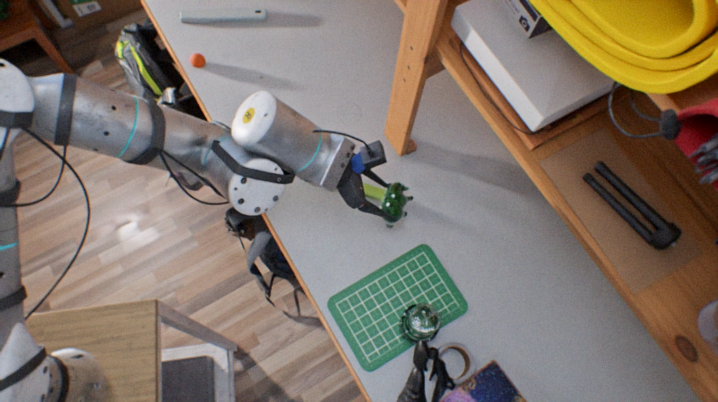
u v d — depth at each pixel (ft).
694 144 1.530
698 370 2.362
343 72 4.502
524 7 2.554
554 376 3.653
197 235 7.317
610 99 1.584
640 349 3.733
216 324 6.891
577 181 2.670
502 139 2.801
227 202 3.088
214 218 7.411
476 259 3.940
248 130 2.752
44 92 2.460
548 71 2.583
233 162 2.788
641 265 2.520
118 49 5.315
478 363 3.672
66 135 2.513
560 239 4.012
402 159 4.221
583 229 2.588
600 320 3.800
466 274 3.897
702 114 1.530
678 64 1.383
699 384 2.340
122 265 7.140
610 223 2.593
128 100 2.686
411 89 3.372
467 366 3.583
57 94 2.458
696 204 2.659
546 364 3.681
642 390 3.634
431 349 3.421
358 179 3.346
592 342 3.742
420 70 3.122
